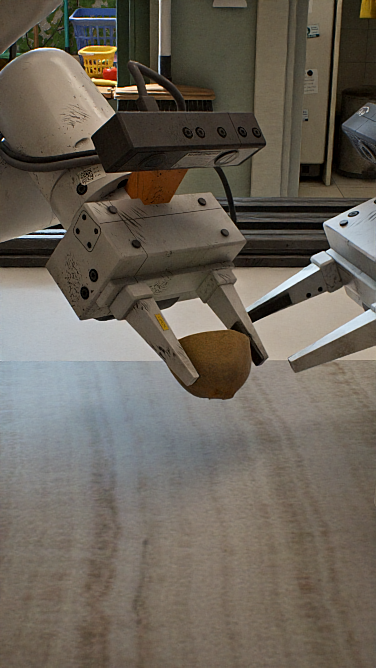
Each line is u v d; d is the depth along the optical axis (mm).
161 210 655
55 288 932
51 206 684
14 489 612
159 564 545
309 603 515
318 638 491
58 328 845
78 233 626
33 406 713
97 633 492
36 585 526
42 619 501
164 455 652
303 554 554
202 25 2146
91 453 653
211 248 660
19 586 525
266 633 494
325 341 607
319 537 570
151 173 638
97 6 5121
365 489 617
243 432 682
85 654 478
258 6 2119
